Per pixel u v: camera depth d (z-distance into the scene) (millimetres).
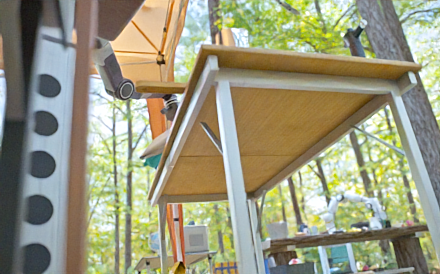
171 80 2615
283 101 1060
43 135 707
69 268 238
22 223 327
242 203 732
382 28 7005
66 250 242
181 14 2322
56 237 653
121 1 983
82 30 318
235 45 896
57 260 638
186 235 2555
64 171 707
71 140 274
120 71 1440
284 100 1055
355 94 1071
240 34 919
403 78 988
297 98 1053
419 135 6032
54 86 760
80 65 303
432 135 5937
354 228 4178
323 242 3835
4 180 324
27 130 350
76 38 313
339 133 1272
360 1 7499
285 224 3783
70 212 253
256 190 1988
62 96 764
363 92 978
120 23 1061
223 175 1662
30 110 362
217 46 802
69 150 271
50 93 749
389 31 6988
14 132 344
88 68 304
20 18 397
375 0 7361
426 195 871
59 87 767
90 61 307
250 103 1048
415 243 4181
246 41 916
